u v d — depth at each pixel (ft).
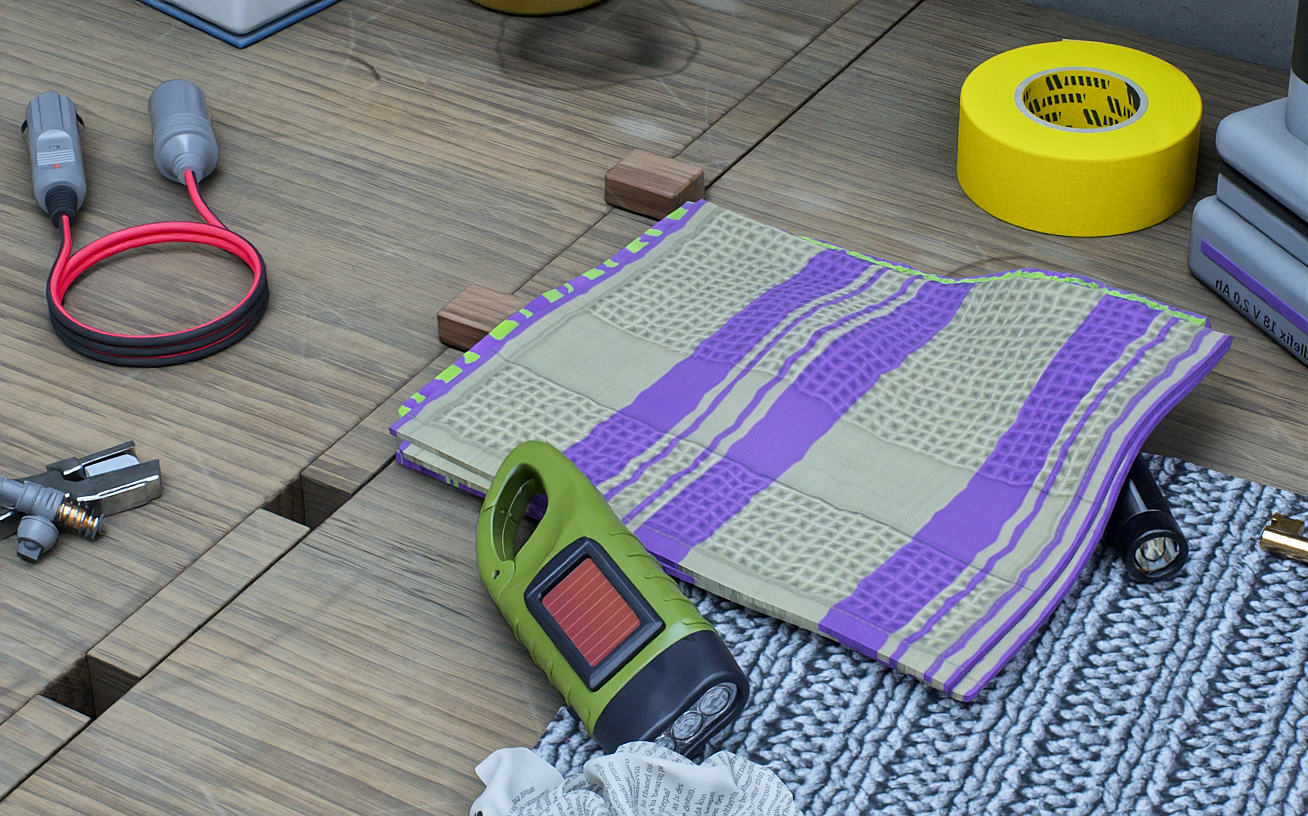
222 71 4.100
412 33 4.179
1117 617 3.107
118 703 3.037
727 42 4.143
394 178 3.863
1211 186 3.812
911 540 3.141
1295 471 3.320
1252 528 3.227
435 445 3.309
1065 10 4.245
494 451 3.295
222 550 3.238
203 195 3.837
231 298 3.640
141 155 3.921
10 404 3.467
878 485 3.223
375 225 3.771
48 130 3.844
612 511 3.085
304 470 3.353
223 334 3.534
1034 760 2.928
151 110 3.897
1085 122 3.878
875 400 3.336
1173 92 3.786
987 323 3.417
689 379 3.391
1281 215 3.457
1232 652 3.063
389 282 3.663
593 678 2.915
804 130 3.944
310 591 3.178
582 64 4.099
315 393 3.474
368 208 3.804
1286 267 3.460
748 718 2.991
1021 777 2.908
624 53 4.122
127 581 3.197
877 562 3.111
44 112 3.880
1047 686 3.017
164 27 4.206
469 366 3.423
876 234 3.733
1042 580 3.087
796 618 3.052
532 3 4.188
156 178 3.873
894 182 3.833
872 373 3.365
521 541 3.241
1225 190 3.550
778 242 3.625
